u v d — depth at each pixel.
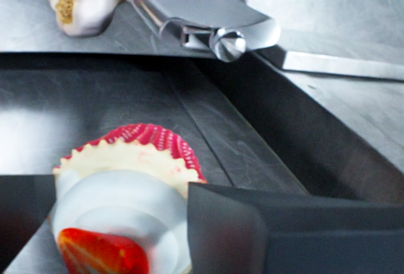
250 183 0.241
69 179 0.111
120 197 0.100
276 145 0.318
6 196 0.082
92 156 0.110
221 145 0.279
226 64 0.408
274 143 0.321
